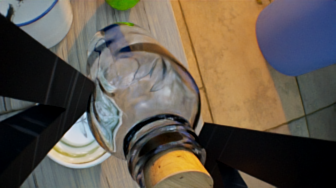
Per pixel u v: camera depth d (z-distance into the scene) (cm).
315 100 135.9
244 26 131.2
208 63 123.5
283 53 116.3
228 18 129.8
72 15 27.4
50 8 19.8
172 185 5.1
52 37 24.7
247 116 124.4
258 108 126.2
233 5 131.8
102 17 28.7
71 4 28.2
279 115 128.6
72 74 5.5
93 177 26.3
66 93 5.5
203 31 125.5
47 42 25.0
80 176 26.0
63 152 24.7
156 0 30.4
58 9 21.5
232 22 130.0
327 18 80.9
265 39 123.8
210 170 6.5
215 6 129.2
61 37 26.5
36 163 5.1
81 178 26.0
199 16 126.3
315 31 90.3
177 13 123.9
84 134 25.9
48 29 22.6
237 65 126.8
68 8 24.5
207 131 7.5
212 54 124.7
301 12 93.5
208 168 6.6
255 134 5.1
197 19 125.8
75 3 28.3
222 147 6.3
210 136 7.2
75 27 27.9
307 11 89.8
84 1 28.5
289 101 131.2
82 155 25.2
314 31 90.8
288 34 106.2
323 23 84.1
